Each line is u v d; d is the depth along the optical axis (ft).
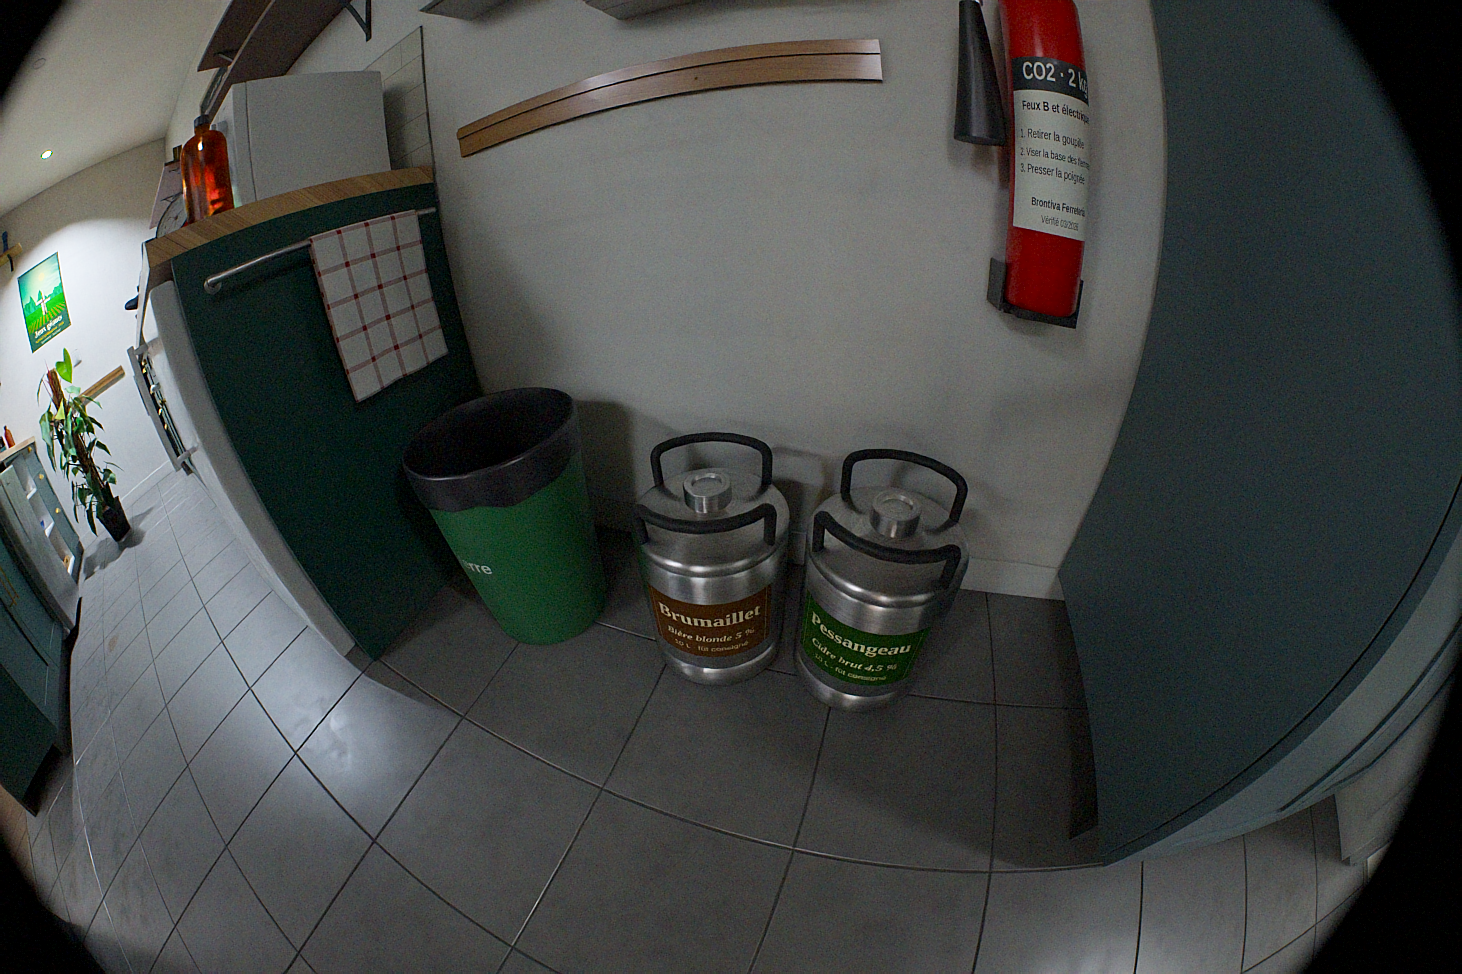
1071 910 0.883
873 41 1.314
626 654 2.620
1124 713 1.240
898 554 1.500
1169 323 1.259
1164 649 1.103
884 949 1.062
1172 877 0.695
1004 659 2.217
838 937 1.160
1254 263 0.615
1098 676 1.568
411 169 2.229
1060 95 0.923
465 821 1.675
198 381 1.350
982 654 2.286
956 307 1.908
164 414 4.360
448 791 1.809
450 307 2.889
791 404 2.539
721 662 2.233
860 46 1.341
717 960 1.135
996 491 2.319
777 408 2.585
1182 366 1.187
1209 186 0.745
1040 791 1.483
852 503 2.050
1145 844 0.706
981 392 2.074
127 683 1.672
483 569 2.251
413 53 1.879
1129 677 1.298
